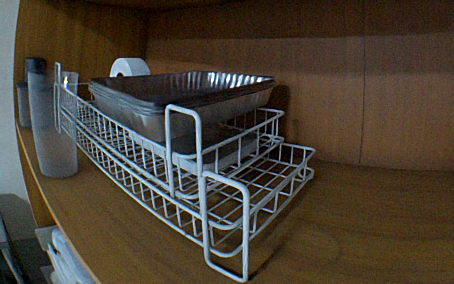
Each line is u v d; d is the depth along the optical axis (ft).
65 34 1.934
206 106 0.994
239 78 1.711
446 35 1.235
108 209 0.751
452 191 0.830
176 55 2.440
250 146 1.119
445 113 1.158
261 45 1.920
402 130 1.279
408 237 0.604
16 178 2.714
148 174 0.823
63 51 1.901
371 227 0.727
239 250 0.580
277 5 1.900
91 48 2.166
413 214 0.747
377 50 1.456
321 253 0.614
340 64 1.571
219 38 2.160
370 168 1.300
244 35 2.021
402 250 0.540
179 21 2.491
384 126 1.344
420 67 1.294
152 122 0.786
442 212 0.693
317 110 1.598
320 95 1.607
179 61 2.402
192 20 2.384
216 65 2.132
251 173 1.313
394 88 1.358
